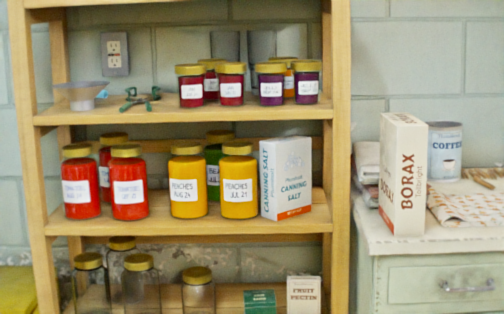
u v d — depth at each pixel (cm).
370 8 174.4
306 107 151.1
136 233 154.8
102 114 149.2
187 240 188.9
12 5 143.6
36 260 156.9
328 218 157.3
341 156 150.0
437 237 131.3
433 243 130.2
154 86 170.9
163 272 191.8
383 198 141.5
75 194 157.4
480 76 177.8
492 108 179.6
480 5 173.6
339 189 151.7
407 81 178.5
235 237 188.4
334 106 147.5
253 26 176.0
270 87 150.6
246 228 154.1
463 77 178.3
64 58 174.1
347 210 152.7
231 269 191.2
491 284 131.0
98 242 189.5
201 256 190.3
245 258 190.4
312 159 183.7
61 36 172.8
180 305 177.7
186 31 176.5
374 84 178.8
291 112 148.0
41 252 156.4
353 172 172.5
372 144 175.3
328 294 186.8
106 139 169.0
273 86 150.6
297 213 159.9
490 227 135.6
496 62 176.9
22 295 170.0
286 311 172.9
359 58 177.3
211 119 148.6
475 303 134.4
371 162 155.9
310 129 181.9
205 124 182.0
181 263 191.1
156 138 183.1
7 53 178.9
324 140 177.8
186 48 177.5
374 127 181.4
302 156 157.9
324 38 171.9
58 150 179.8
